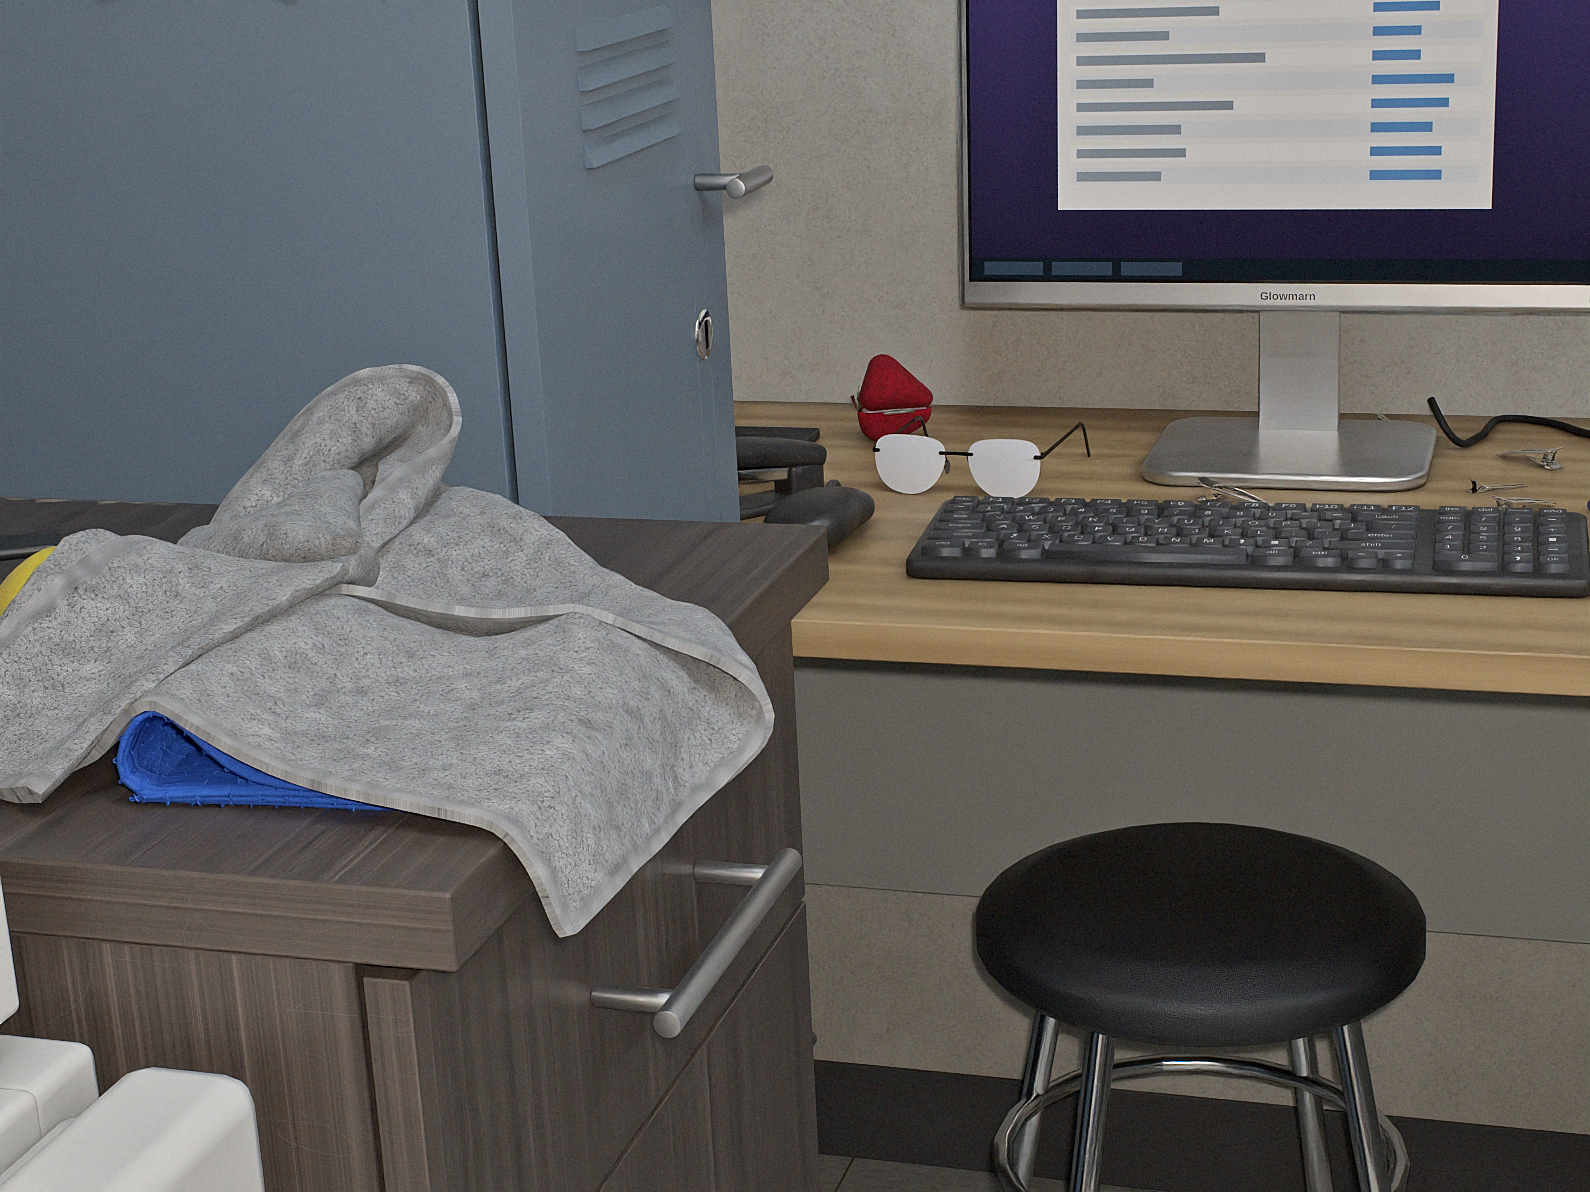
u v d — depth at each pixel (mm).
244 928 886
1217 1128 2343
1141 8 1893
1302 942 1807
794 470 1908
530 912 978
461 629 1070
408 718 983
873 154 2172
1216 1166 2354
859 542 1817
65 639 1002
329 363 1332
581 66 1337
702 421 1544
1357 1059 1837
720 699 1073
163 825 930
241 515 1227
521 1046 975
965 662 1629
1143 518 1763
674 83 1473
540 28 1283
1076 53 1914
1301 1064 2061
